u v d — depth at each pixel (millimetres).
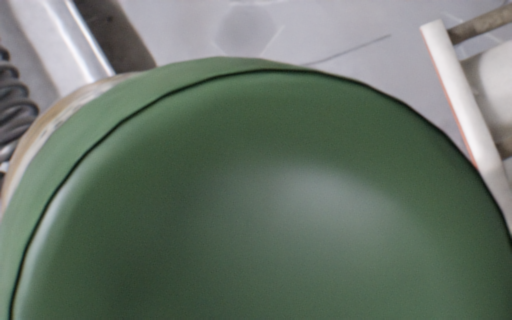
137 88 197
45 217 174
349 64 661
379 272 182
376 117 182
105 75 668
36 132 306
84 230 173
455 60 569
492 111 565
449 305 183
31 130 343
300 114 180
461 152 187
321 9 680
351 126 181
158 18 697
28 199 191
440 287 183
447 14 664
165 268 176
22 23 708
